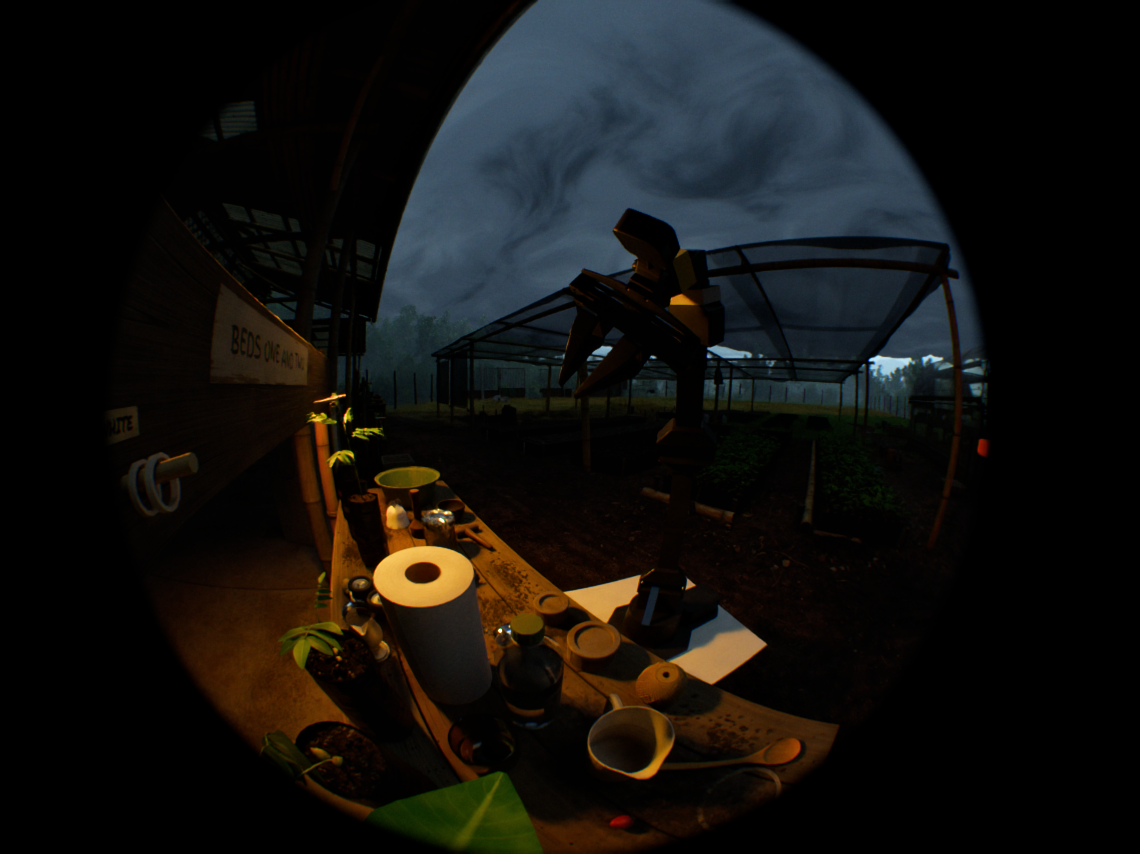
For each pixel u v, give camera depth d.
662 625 0.422
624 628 0.487
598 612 0.574
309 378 0.538
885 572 0.558
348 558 0.559
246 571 0.785
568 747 0.174
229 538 0.953
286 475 1.272
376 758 0.057
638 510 2.331
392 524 0.766
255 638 0.427
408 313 44.969
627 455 3.655
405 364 27.986
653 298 0.247
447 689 0.231
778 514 1.833
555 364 11.513
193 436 0.084
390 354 29.757
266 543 1.138
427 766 0.113
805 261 1.319
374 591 0.417
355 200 1.545
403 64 0.503
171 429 0.056
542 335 5.954
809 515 1.529
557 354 8.824
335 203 0.891
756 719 0.132
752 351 5.249
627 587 0.666
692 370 0.344
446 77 0.613
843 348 3.118
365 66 0.412
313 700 0.335
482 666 0.271
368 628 0.285
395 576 0.257
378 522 0.573
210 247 0.875
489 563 0.652
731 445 3.377
